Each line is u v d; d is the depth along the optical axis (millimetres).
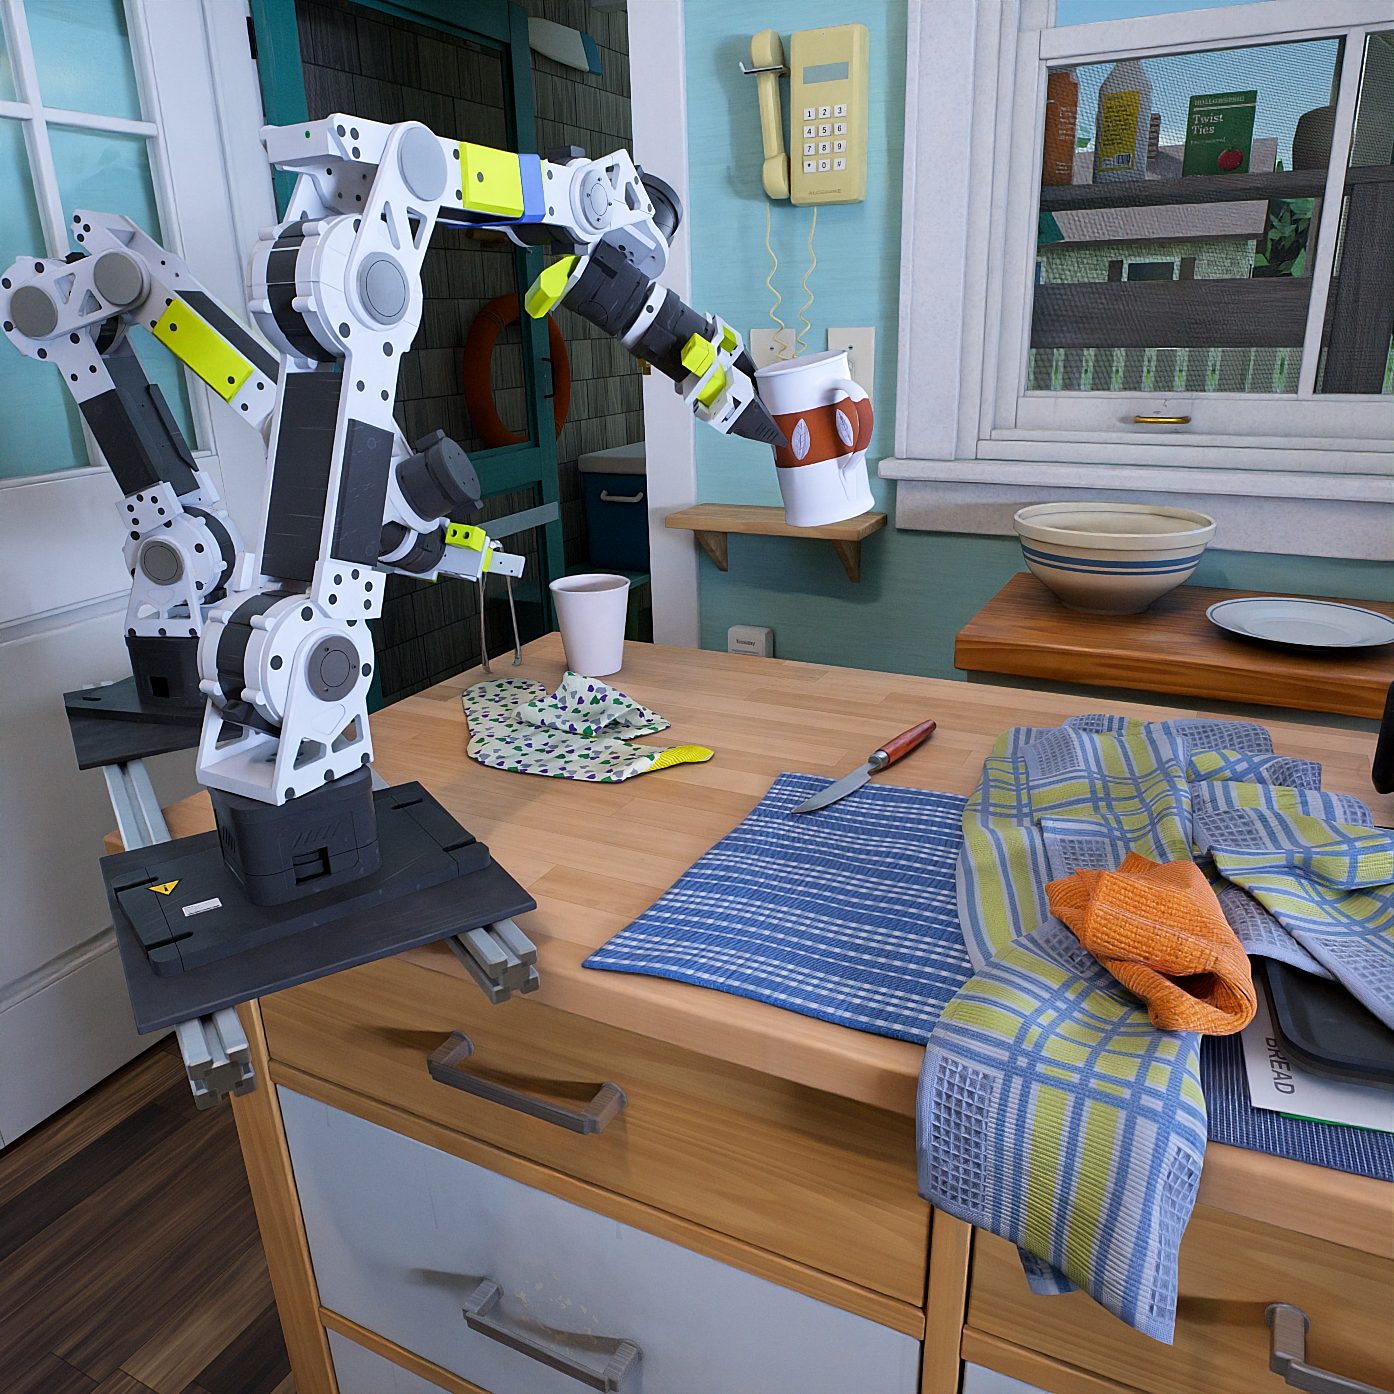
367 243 623
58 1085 1847
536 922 715
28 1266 1552
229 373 899
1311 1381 508
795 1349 716
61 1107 1857
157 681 1043
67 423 1838
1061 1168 510
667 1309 763
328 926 646
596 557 3780
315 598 632
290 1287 999
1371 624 1158
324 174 665
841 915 709
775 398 934
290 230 627
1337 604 1219
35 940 1784
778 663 1231
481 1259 848
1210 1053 565
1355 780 889
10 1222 1631
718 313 1586
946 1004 615
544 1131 763
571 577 1227
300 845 652
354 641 670
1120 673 1146
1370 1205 473
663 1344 778
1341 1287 523
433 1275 887
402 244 646
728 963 658
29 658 1718
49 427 1811
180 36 1811
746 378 894
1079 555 1219
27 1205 1663
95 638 1819
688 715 1078
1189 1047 533
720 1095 673
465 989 753
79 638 1793
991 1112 532
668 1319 766
